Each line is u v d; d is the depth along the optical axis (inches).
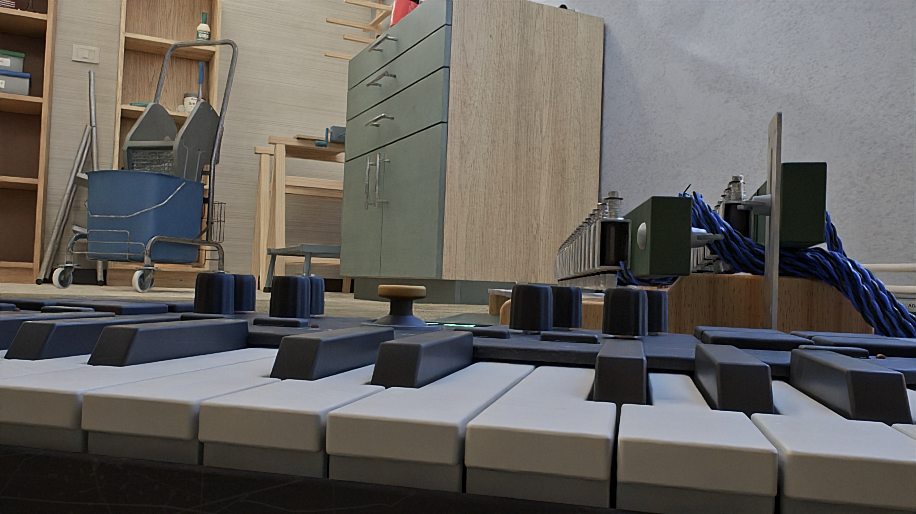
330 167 162.81
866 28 59.08
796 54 64.87
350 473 4.11
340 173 163.77
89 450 4.49
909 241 55.17
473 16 81.32
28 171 137.27
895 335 12.55
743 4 70.49
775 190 13.06
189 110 145.06
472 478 3.95
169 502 4.14
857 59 59.65
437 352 5.78
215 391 4.62
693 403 4.89
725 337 7.91
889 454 3.50
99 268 126.09
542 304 8.87
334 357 5.80
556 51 85.93
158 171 114.75
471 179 80.98
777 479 3.55
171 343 6.34
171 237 103.42
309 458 4.16
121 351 5.83
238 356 6.69
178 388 4.69
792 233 12.85
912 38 55.71
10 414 4.54
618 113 86.49
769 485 3.54
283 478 3.99
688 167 75.94
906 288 53.09
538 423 3.96
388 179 92.94
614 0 88.18
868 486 3.44
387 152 93.71
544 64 85.21
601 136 89.17
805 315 14.05
